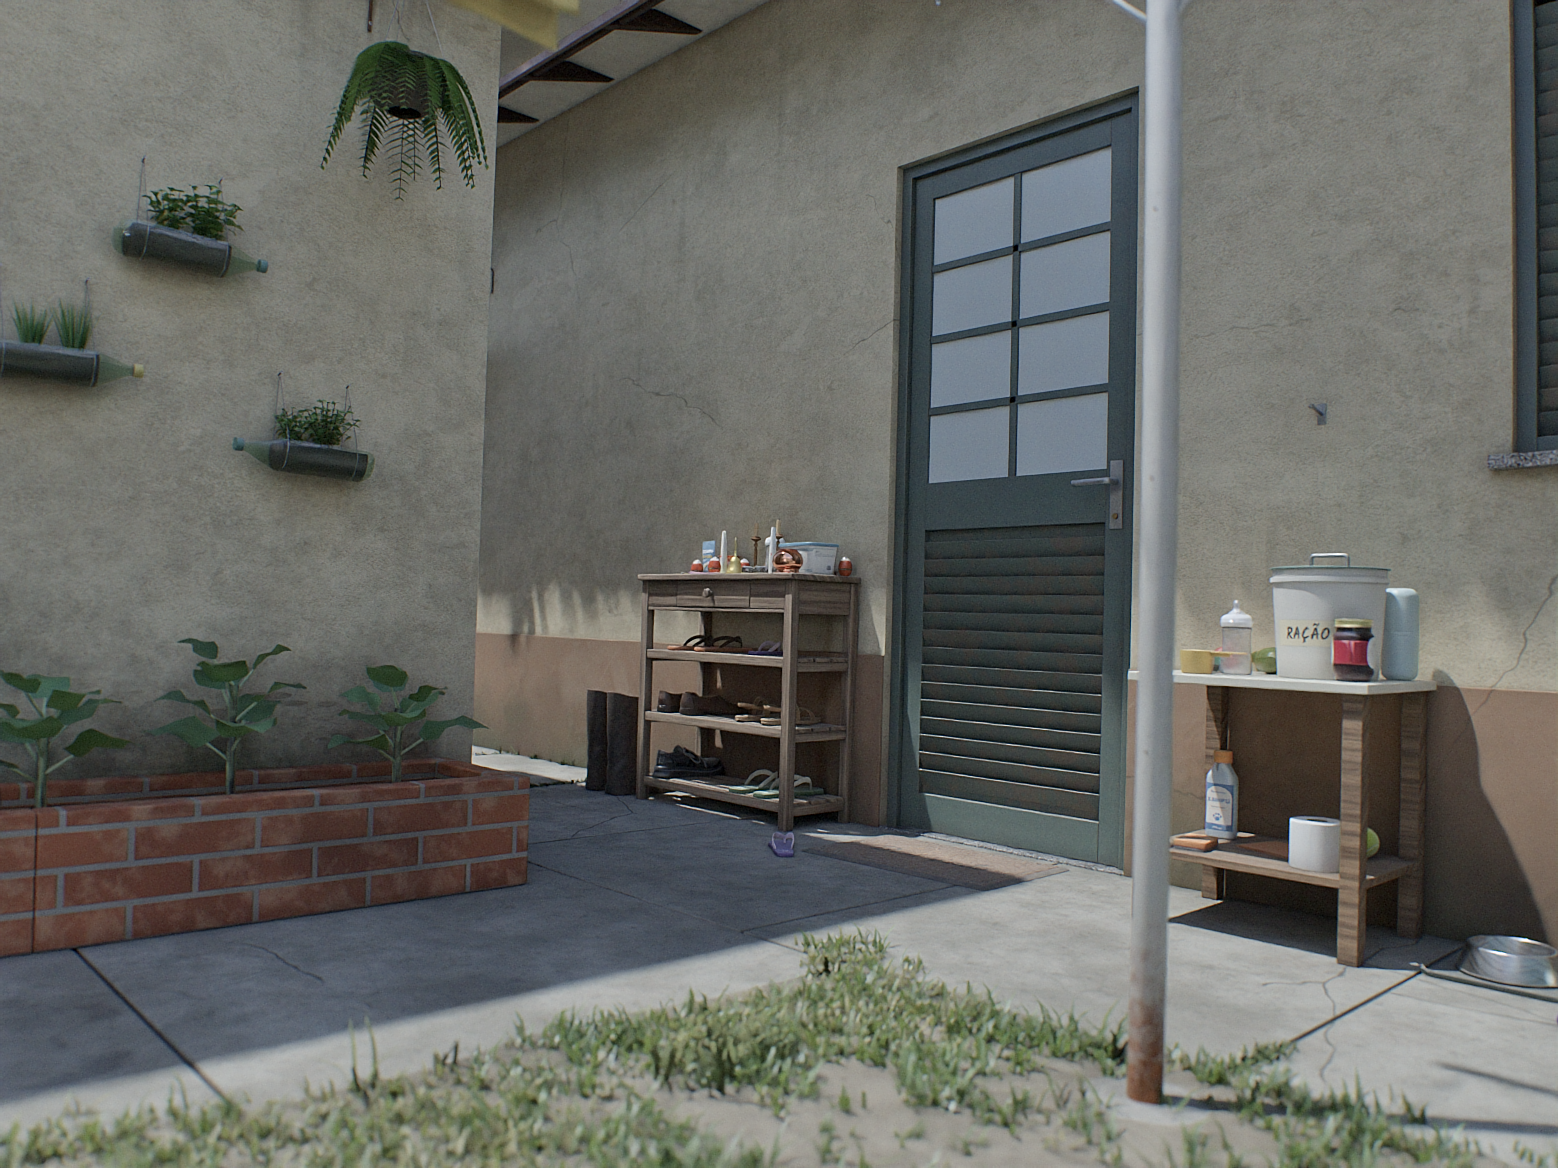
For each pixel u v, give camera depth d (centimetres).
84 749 231.2
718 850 331.1
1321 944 246.1
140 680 263.6
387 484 304.0
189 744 270.7
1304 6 284.8
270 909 240.4
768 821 381.1
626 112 497.6
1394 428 266.1
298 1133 143.5
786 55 424.3
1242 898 286.5
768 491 421.5
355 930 236.6
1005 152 356.3
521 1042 177.6
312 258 290.5
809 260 410.9
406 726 307.4
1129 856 309.6
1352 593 242.9
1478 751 249.5
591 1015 191.2
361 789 254.1
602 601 494.8
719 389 444.1
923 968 222.8
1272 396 287.6
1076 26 333.5
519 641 540.3
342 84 295.5
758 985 209.8
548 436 531.7
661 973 215.1
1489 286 252.5
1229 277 296.9
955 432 368.1
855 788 382.8
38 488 249.8
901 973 219.3
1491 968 219.6
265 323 282.7
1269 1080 163.8
